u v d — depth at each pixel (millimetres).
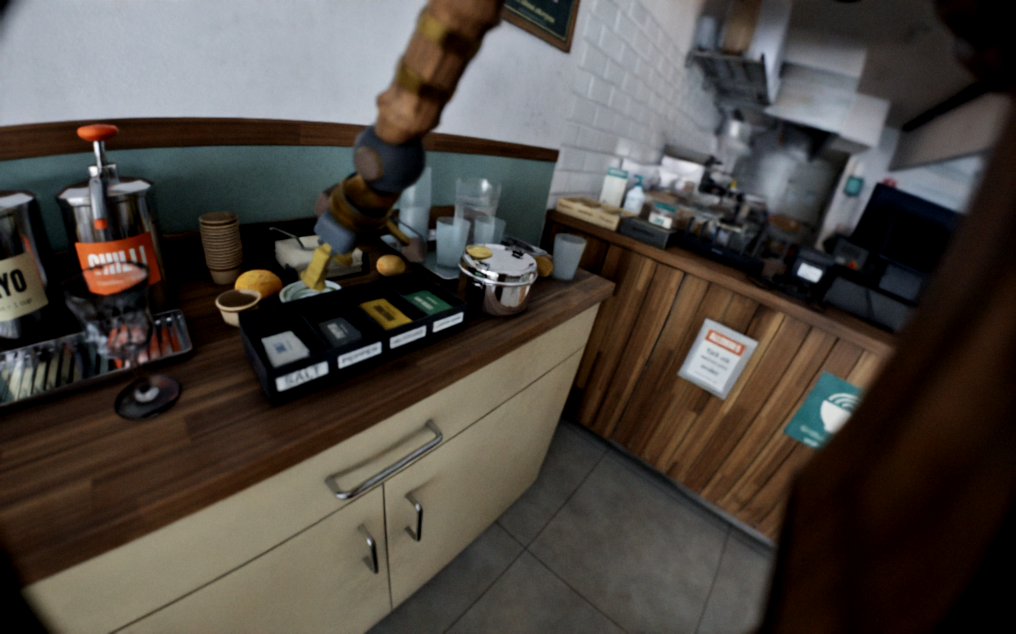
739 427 1095
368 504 478
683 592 953
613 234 1237
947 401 56
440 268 747
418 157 322
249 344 355
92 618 196
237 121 528
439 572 943
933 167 3156
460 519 799
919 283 814
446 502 688
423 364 456
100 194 282
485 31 238
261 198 621
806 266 1066
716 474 1177
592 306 787
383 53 674
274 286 519
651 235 1169
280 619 422
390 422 440
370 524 504
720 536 1153
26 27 252
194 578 283
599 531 1145
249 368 382
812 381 917
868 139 3023
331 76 620
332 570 476
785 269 1302
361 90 677
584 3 1051
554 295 726
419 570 754
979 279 67
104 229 332
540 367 754
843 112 2182
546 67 1057
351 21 595
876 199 926
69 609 178
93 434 245
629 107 1592
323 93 624
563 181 1416
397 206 874
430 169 902
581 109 1301
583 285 804
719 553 1087
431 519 670
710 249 1183
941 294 86
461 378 489
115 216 337
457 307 513
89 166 323
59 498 184
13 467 183
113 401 284
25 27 251
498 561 1005
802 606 75
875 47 1934
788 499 133
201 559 284
